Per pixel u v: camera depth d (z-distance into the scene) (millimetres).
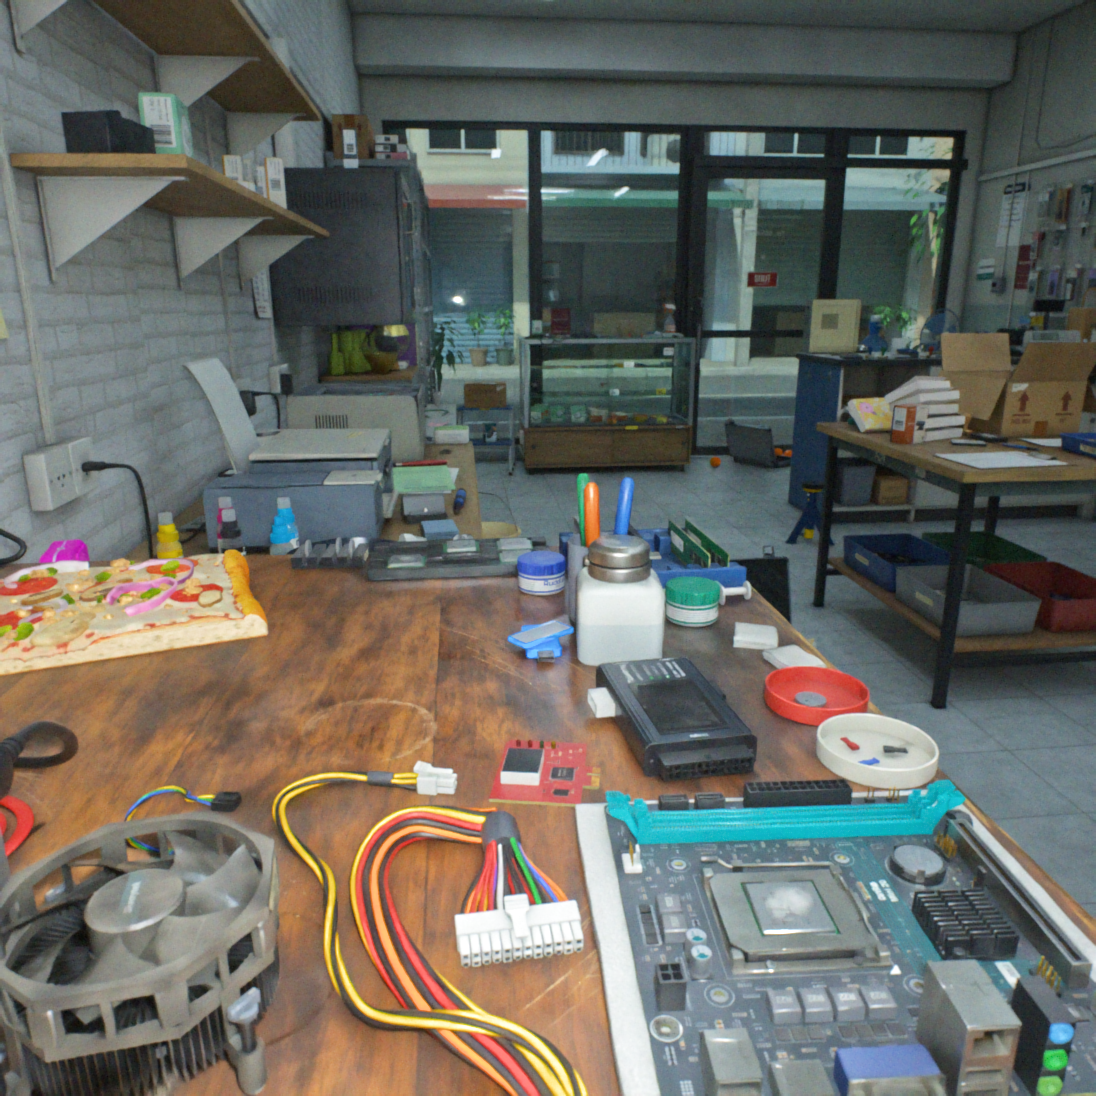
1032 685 2717
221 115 2295
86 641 624
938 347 6738
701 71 5738
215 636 660
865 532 4515
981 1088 263
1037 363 2810
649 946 332
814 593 3435
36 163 1170
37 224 1262
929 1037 280
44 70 1296
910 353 4451
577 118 5984
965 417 2935
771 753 498
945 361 3229
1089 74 5234
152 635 640
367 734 522
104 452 1476
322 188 2762
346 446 1677
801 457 4953
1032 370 2829
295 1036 307
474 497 1958
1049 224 5641
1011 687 2703
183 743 512
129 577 760
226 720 540
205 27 1596
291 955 345
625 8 5382
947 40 5838
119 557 1527
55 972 290
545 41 5591
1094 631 2628
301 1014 316
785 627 690
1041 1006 263
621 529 688
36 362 1235
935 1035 276
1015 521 4726
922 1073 262
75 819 437
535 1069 275
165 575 739
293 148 2952
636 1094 274
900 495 4690
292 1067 294
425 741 513
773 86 6055
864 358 4452
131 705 561
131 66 1653
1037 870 394
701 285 6323
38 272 1261
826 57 5791
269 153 2885
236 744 511
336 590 783
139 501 1630
